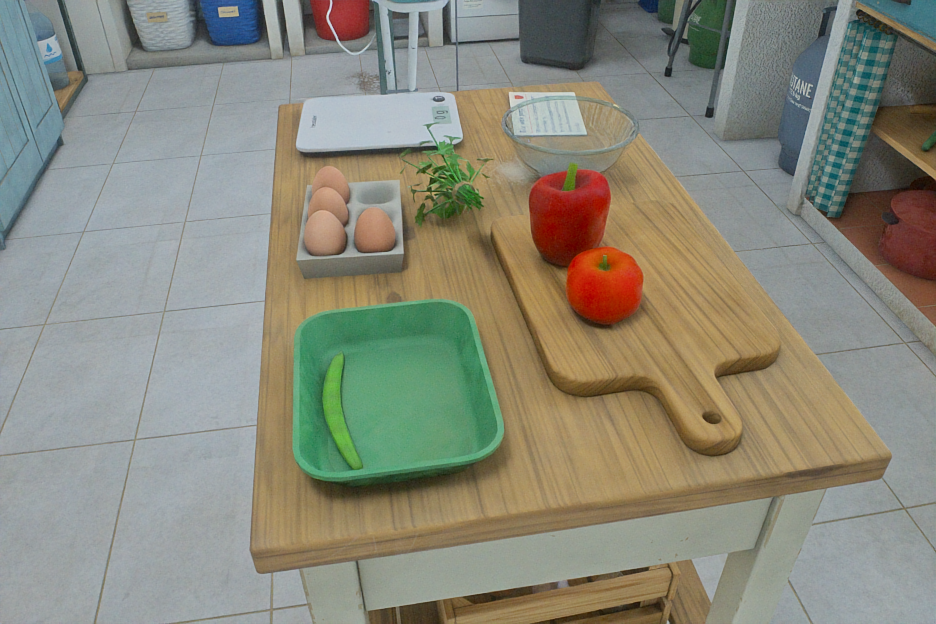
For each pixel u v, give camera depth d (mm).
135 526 1616
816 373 696
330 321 716
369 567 643
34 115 2764
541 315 733
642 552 698
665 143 3037
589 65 3714
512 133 1097
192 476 1724
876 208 2495
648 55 3823
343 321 718
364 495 592
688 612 944
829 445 628
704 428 616
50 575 1521
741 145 3022
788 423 648
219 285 2302
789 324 753
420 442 633
